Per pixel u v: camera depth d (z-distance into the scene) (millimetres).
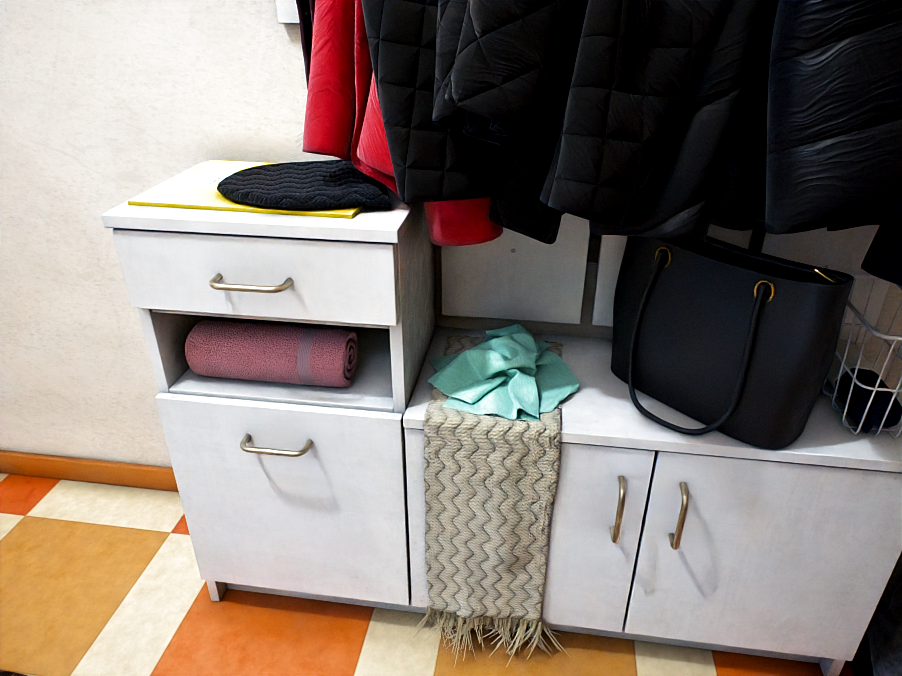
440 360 1062
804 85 583
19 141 1145
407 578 1094
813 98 581
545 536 997
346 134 857
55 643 1146
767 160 647
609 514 965
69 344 1342
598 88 607
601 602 1053
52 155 1148
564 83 631
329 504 1039
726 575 988
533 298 1103
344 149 864
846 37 554
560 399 955
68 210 1195
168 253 866
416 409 950
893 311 1061
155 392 1368
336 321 878
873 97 564
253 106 1056
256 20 993
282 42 1003
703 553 974
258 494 1051
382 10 710
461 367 996
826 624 1005
